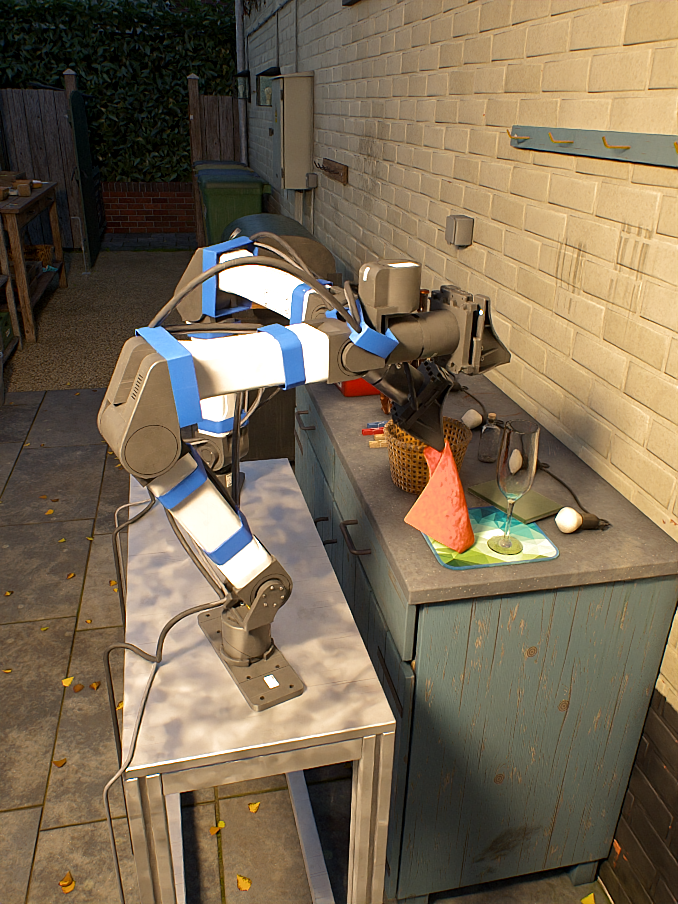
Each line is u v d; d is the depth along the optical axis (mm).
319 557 1170
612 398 1400
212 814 1695
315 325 841
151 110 8966
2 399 3917
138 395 700
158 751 812
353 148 3279
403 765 1273
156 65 8823
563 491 1383
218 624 998
